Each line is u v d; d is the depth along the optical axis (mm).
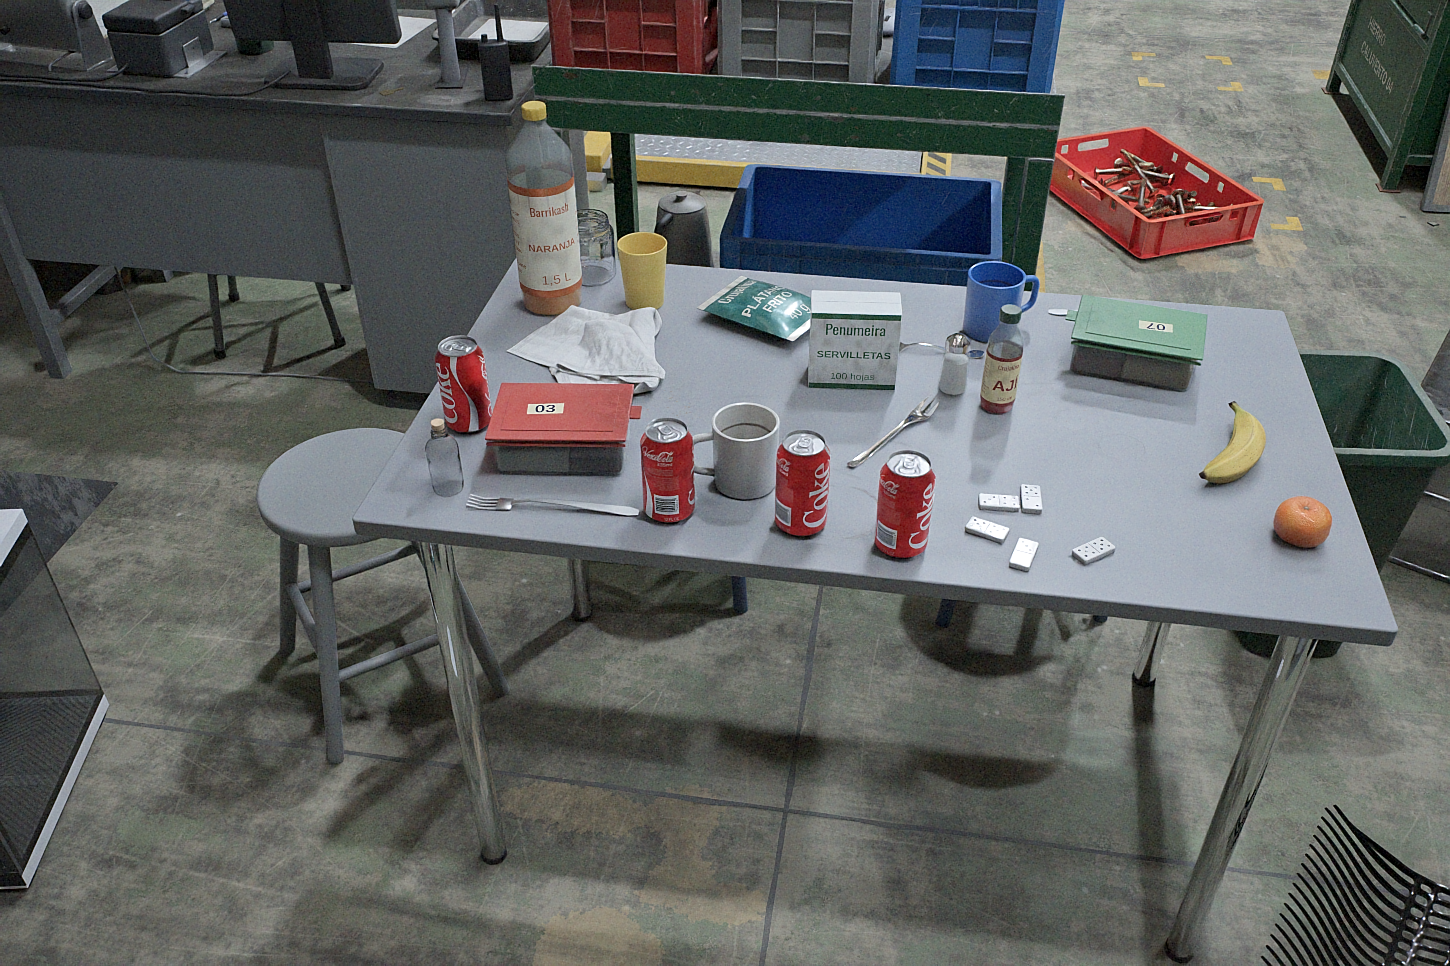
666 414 1698
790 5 2339
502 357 1813
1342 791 2115
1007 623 2435
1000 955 1879
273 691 2303
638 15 2397
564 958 1878
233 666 2354
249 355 3216
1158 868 1997
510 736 2217
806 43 2377
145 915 1938
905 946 1891
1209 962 1868
